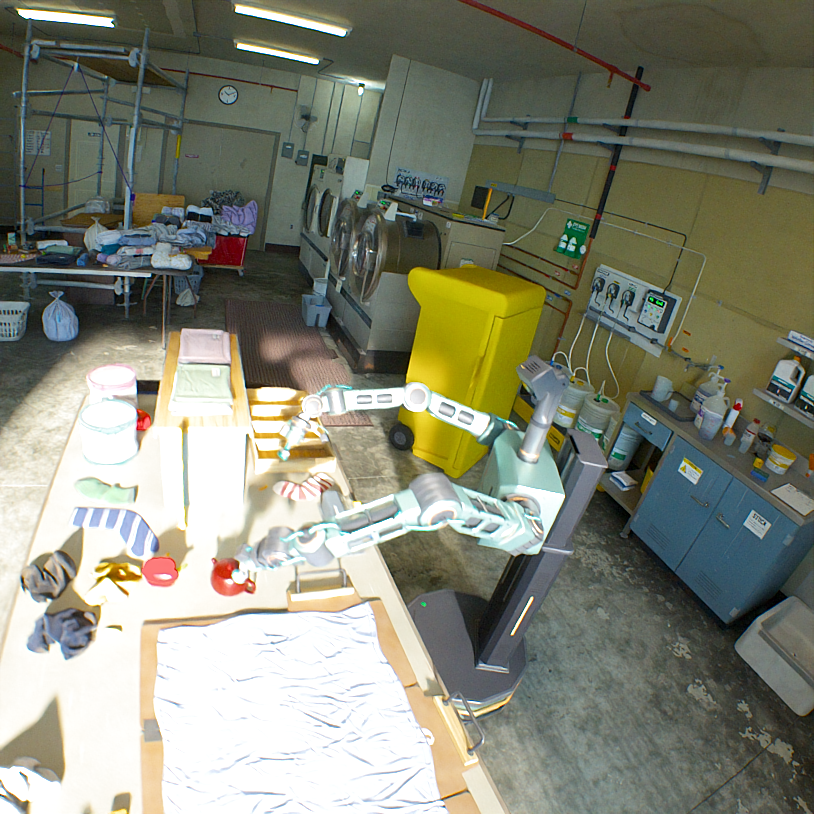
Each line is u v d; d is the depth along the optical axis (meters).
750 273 2.776
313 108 7.709
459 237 4.238
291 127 7.695
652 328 3.420
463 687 1.586
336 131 8.029
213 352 1.553
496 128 5.464
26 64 3.143
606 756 1.615
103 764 0.644
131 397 1.707
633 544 2.985
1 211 6.417
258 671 0.902
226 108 7.170
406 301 4.351
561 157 4.441
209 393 1.288
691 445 2.582
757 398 2.748
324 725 0.829
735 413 2.761
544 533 1.323
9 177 6.240
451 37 3.978
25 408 2.791
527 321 3.246
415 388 1.551
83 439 1.354
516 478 1.296
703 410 2.693
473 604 1.972
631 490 3.232
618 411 3.692
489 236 4.343
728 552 2.311
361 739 0.818
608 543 2.950
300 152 7.919
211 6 3.938
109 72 4.525
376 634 1.063
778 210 2.562
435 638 1.770
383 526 0.929
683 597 2.576
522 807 1.395
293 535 0.906
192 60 6.577
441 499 0.936
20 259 3.331
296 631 1.020
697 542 2.498
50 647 0.802
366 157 8.496
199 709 0.790
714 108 2.902
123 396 1.562
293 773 0.726
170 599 1.011
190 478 1.269
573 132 4.272
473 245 4.328
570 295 4.395
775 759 1.616
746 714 1.841
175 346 1.599
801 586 2.377
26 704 0.683
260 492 1.445
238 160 7.668
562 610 2.351
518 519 1.126
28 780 0.550
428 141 5.724
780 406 2.381
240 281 6.511
